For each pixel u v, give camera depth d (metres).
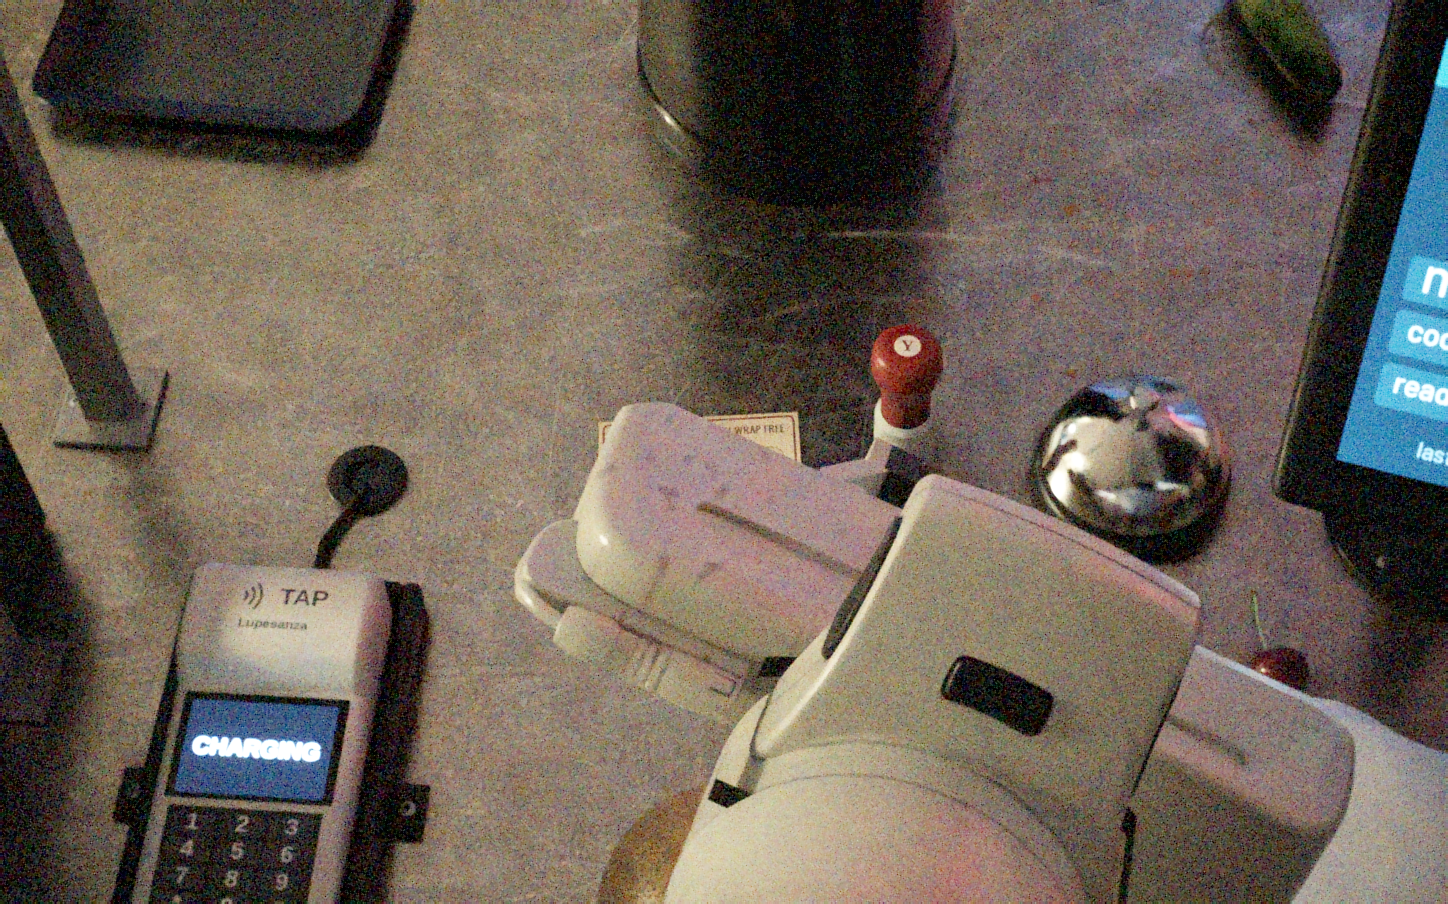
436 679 1.053
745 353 1.146
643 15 1.160
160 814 0.983
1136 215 1.184
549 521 1.097
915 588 0.497
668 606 0.571
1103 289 1.159
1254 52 1.241
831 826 0.482
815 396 1.130
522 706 1.044
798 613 0.572
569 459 1.115
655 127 1.211
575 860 1.003
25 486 1.072
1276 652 1.020
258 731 0.999
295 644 1.005
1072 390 1.127
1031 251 1.174
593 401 1.133
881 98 1.150
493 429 1.126
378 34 1.250
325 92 1.241
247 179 1.218
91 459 1.125
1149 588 0.497
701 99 1.156
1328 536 1.077
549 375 1.143
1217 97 1.225
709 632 0.572
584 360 1.147
